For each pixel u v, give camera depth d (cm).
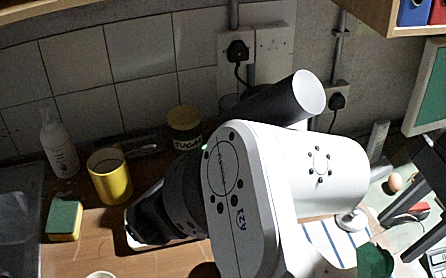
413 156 29.1
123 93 83.1
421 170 28.1
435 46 80.6
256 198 20.0
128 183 71.7
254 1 79.6
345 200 26.2
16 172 78.4
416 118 95.4
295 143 23.4
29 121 78.6
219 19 79.3
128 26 73.5
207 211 24.0
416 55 106.2
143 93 84.9
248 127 22.2
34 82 73.3
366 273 29.8
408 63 107.3
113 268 60.5
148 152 83.8
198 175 28.3
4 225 77.4
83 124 84.4
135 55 78.2
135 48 77.2
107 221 68.9
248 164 21.0
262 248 19.1
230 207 21.9
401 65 106.8
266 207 19.7
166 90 86.4
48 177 77.8
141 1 71.6
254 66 88.3
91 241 64.8
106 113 84.8
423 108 93.5
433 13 60.9
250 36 81.1
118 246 64.3
